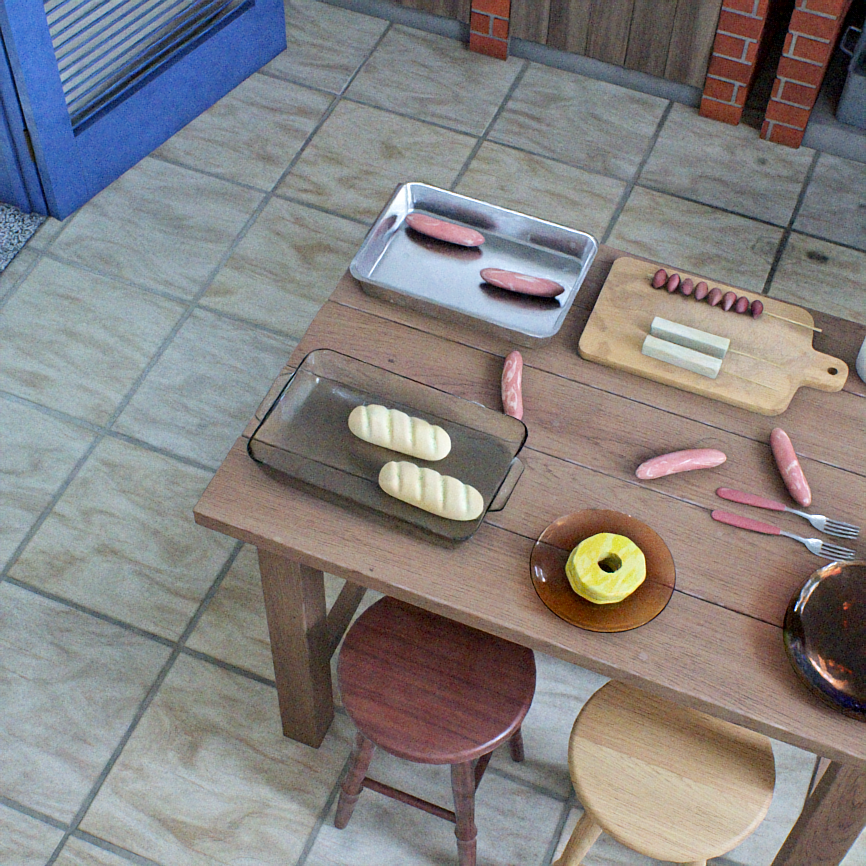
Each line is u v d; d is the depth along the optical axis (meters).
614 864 2.452
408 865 2.442
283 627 2.236
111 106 3.269
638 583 1.849
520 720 2.113
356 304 2.184
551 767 2.554
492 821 2.492
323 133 3.529
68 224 3.325
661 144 3.538
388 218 2.240
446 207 2.280
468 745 2.081
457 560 1.917
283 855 2.446
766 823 2.503
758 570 1.919
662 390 2.099
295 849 2.453
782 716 1.793
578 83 3.668
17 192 3.287
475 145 3.520
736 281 3.271
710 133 3.567
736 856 2.467
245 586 2.759
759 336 2.144
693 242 3.341
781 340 2.140
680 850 1.996
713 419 2.070
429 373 2.107
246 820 2.481
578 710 2.622
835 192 3.453
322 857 2.446
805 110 3.440
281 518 1.949
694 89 3.580
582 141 3.538
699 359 2.085
